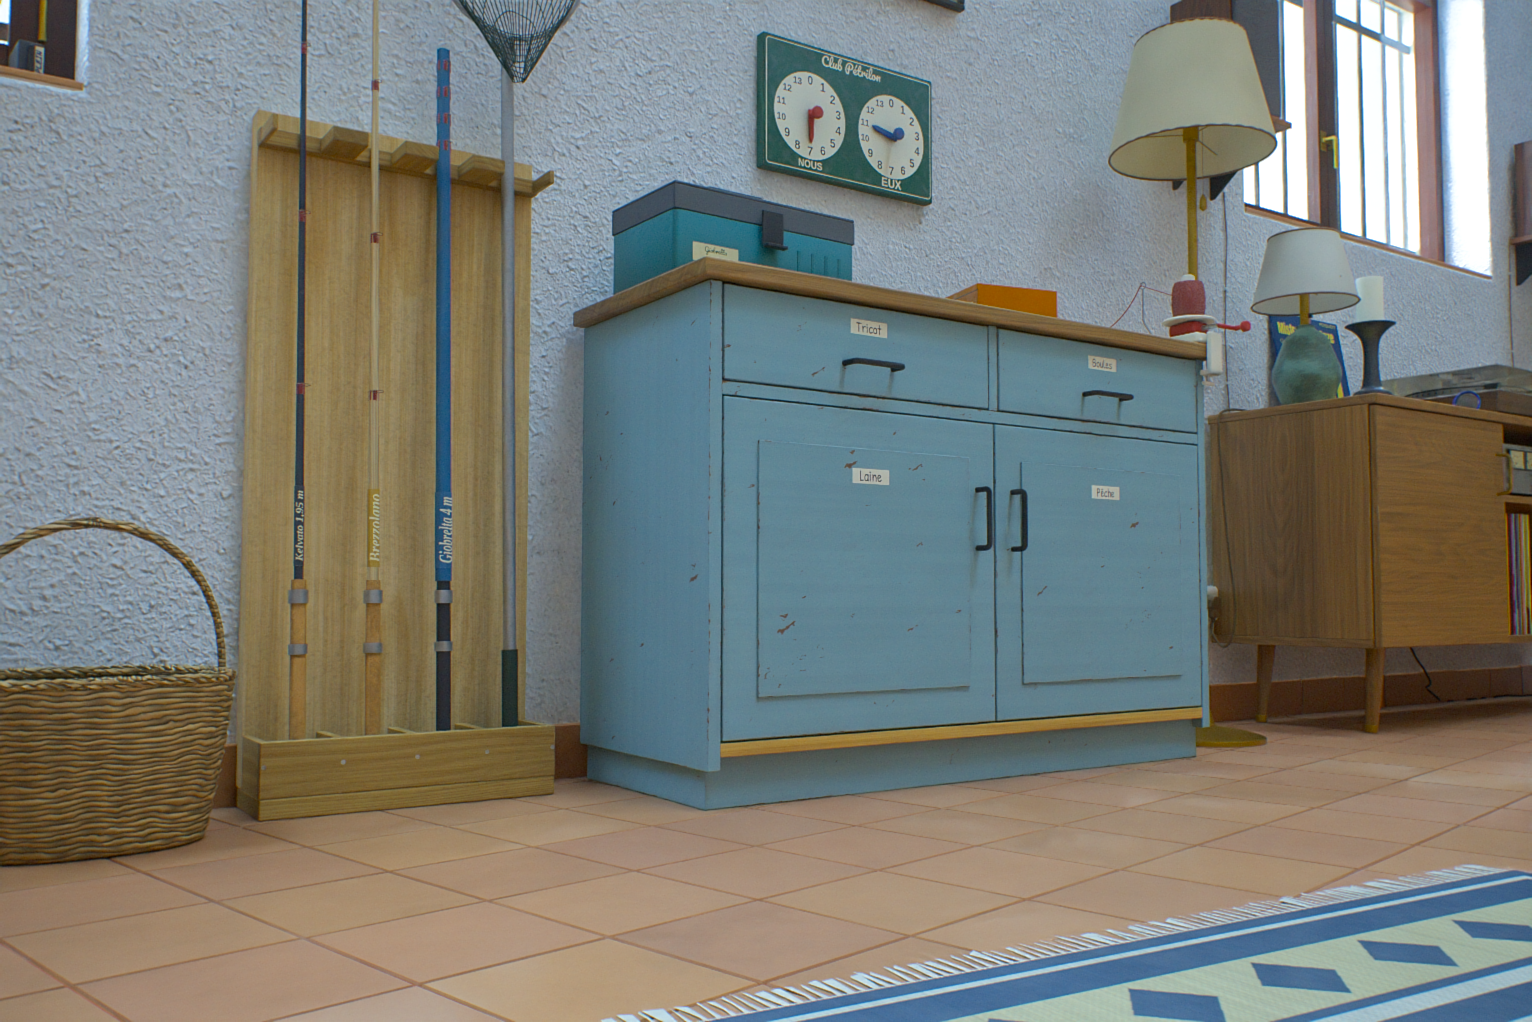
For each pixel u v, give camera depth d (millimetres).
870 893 1354
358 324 1999
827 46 2609
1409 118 4363
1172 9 3206
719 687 1863
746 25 2497
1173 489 2456
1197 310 2536
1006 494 2208
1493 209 4137
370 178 2021
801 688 1939
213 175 1928
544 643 2196
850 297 2012
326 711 1944
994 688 2171
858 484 2020
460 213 2103
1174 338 2544
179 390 1887
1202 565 2503
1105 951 1124
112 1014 967
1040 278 2931
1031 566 2229
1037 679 2224
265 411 1914
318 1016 957
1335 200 3892
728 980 1048
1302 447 3007
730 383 1899
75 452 1806
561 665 2212
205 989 1022
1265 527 3082
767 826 1745
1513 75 4256
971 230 2814
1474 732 2962
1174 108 2720
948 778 2137
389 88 2088
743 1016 949
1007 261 2873
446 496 1989
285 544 1922
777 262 2161
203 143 1922
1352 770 2316
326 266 1975
